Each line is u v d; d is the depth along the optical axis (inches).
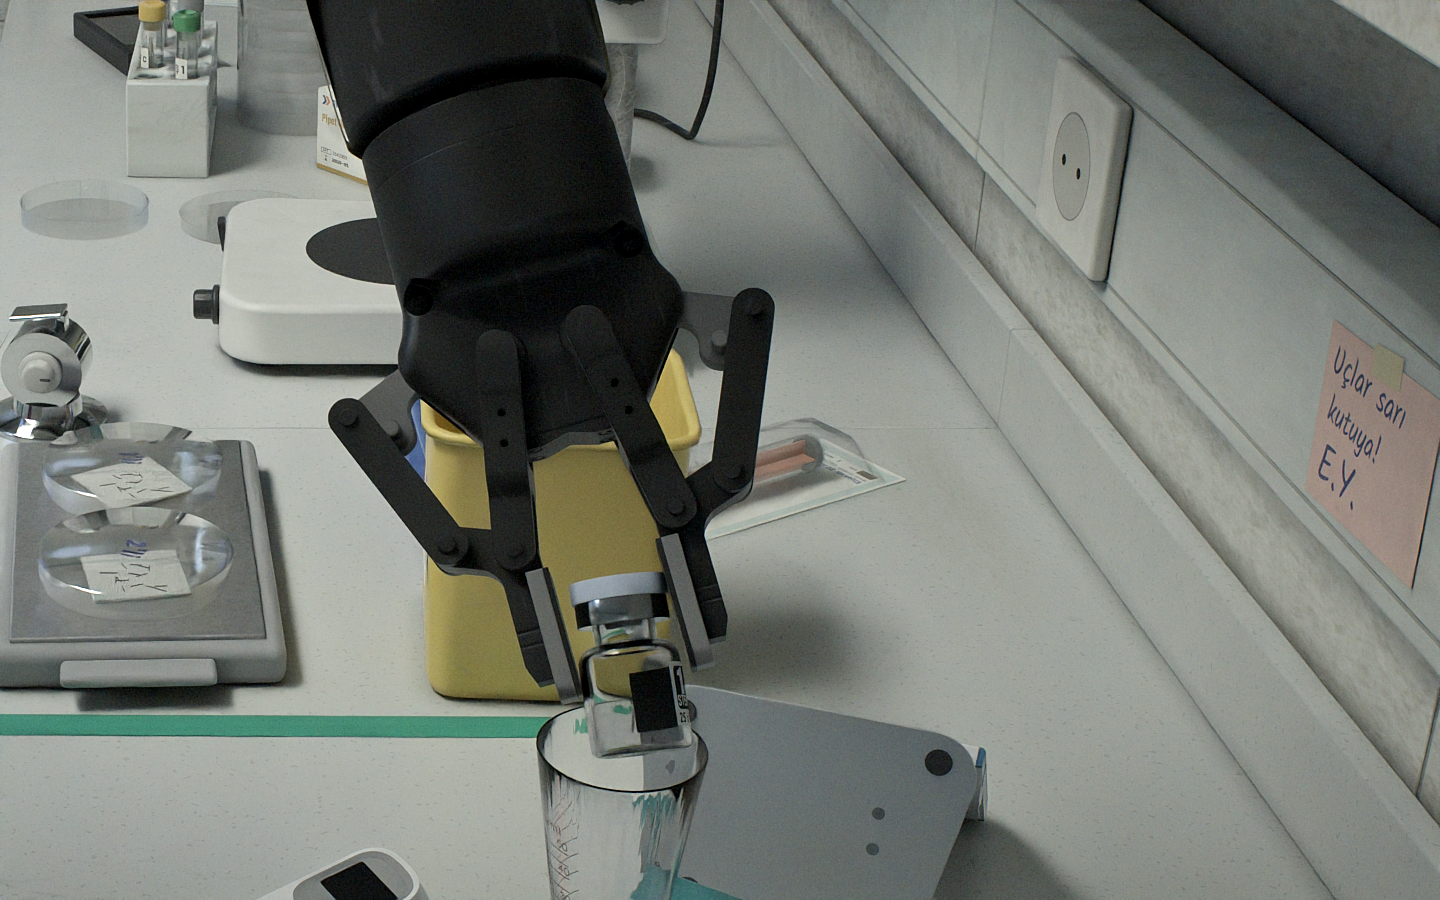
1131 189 45.40
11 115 77.88
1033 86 50.58
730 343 29.12
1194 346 42.60
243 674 46.26
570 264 29.69
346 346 58.95
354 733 44.91
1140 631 48.32
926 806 38.40
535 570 29.10
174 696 46.11
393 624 48.57
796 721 39.04
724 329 29.47
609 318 29.50
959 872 41.04
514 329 29.69
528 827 42.23
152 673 45.52
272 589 48.26
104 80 81.26
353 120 30.31
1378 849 38.81
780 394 58.53
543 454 29.87
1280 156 41.02
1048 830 42.15
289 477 54.49
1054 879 40.86
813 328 62.19
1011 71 51.91
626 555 44.37
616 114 59.67
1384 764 39.55
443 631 45.34
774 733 39.17
